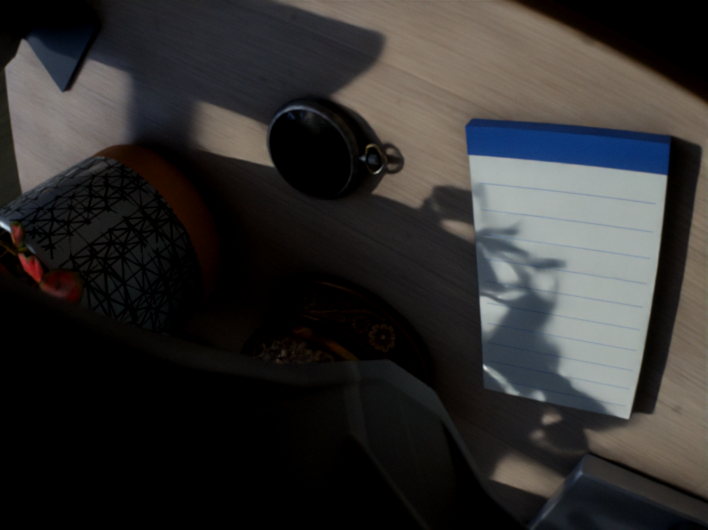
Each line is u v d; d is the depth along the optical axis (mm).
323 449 57
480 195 228
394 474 64
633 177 191
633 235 204
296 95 254
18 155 414
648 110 182
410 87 225
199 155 307
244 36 248
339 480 55
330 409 65
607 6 789
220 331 399
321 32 229
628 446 275
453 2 195
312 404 63
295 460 52
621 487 274
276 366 57
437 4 198
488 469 342
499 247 238
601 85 186
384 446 67
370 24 216
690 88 173
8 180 696
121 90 308
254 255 332
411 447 72
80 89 327
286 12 230
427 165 242
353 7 215
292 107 249
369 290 302
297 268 320
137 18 271
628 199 197
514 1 186
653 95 178
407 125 236
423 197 253
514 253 236
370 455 59
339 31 224
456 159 234
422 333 301
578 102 194
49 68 325
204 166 310
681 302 216
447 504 67
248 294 357
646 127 186
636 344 229
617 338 233
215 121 287
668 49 777
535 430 302
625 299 221
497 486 348
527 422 301
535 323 251
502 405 303
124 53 290
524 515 353
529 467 322
